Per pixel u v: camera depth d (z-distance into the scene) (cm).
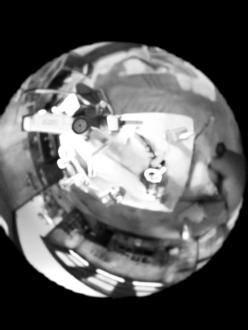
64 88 103.0
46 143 202.8
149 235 221.2
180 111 70.5
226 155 29.9
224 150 34.9
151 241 212.1
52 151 211.3
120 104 104.9
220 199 64.0
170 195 47.9
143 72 55.9
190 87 34.8
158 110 86.5
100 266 221.3
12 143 70.3
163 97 71.8
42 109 127.1
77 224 368.6
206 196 89.5
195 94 37.7
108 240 248.7
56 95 122.6
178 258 127.9
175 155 37.6
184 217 118.1
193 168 93.8
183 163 36.7
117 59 44.5
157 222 175.5
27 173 143.5
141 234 237.0
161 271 124.1
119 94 96.0
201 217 75.9
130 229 246.7
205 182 86.0
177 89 51.7
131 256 294.6
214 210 77.4
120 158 54.0
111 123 23.4
